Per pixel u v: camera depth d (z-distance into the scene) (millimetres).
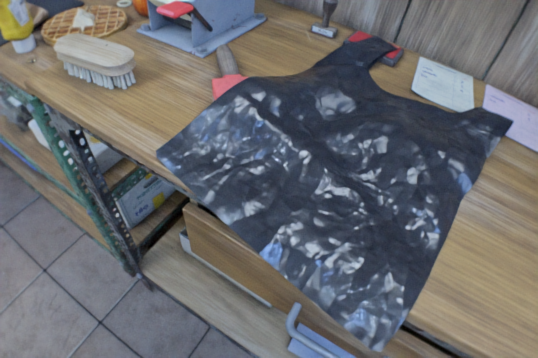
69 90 392
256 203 303
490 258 293
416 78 500
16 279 969
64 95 385
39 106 483
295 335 339
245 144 343
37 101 475
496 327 247
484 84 527
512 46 472
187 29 520
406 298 255
